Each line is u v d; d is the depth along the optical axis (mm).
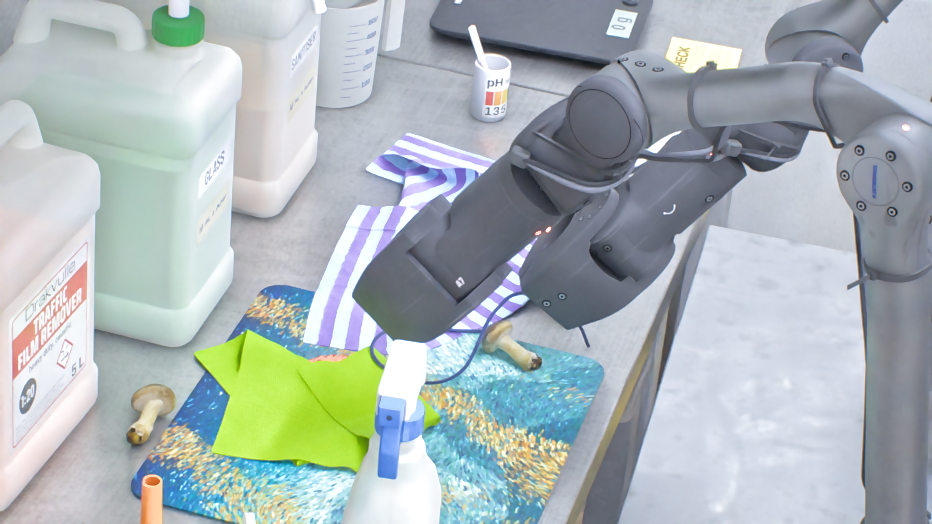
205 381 2277
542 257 2305
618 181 1971
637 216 2263
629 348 2376
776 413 2357
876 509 1950
